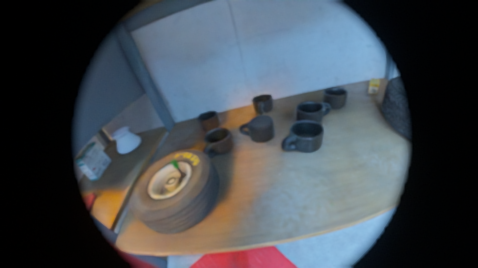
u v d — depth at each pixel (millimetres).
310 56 708
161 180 387
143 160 593
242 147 517
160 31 601
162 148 634
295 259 428
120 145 655
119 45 526
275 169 408
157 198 318
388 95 399
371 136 415
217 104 832
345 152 395
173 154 428
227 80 758
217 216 336
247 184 389
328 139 452
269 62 718
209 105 833
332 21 610
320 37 655
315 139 385
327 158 395
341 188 318
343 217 268
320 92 725
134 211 295
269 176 394
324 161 390
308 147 403
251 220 312
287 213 306
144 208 291
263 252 457
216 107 842
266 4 570
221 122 702
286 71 748
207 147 462
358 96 617
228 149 494
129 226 352
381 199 269
